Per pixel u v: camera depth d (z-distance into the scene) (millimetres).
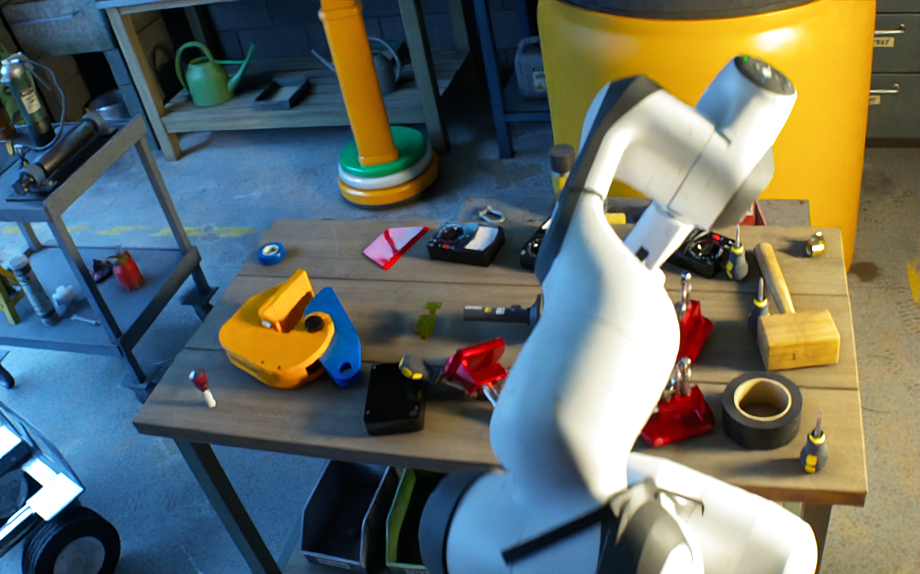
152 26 4123
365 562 1766
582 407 588
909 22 2782
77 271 2320
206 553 2188
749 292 1468
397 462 1323
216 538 2225
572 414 585
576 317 635
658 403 1219
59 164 2318
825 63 2058
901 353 2330
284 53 4298
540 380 603
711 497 868
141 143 2554
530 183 3378
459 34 3895
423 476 1899
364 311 1606
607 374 603
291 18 4160
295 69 4127
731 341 1379
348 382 1427
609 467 600
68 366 2934
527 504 612
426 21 3990
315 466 2381
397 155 3340
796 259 1513
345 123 3714
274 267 1774
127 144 2474
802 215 2071
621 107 783
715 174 771
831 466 1147
